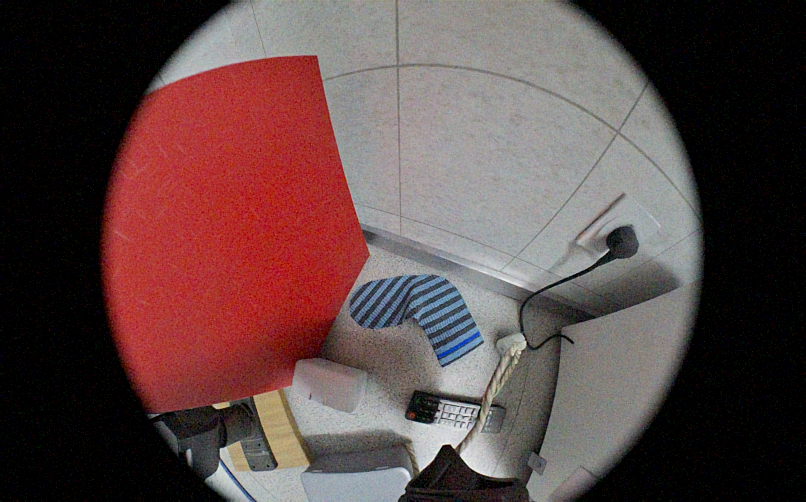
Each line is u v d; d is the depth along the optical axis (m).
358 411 0.164
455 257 0.262
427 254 0.275
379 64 0.080
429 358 0.215
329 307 0.222
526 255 0.189
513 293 0.253
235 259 0.073
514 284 0.231
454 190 0.169
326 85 0.105
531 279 0.221
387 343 0.230
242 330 0.082
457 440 0.132
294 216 0.119
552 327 0.219
